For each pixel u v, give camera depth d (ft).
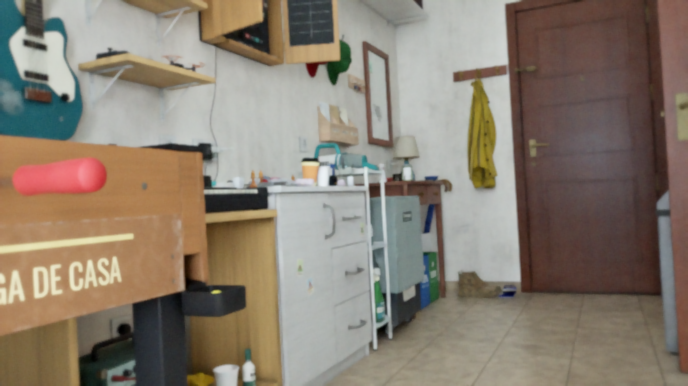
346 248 8.132
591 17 12.954
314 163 7.566
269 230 6.403
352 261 8.298
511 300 12.692
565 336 9.336
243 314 6.558
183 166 3.166
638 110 12.573
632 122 12.613
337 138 10.676
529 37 13.518
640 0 12.540
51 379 4.012
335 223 7.847
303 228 7.011
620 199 12.736
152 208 2.932
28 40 4.938
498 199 13.843
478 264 14.056
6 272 2.201
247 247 6.528
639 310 10.984
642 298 12.134
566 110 13.190
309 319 7.023
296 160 9.709
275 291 6.388
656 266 12.451
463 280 13.477
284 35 8.974
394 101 14.533
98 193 2.624
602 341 8.914
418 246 10.885
